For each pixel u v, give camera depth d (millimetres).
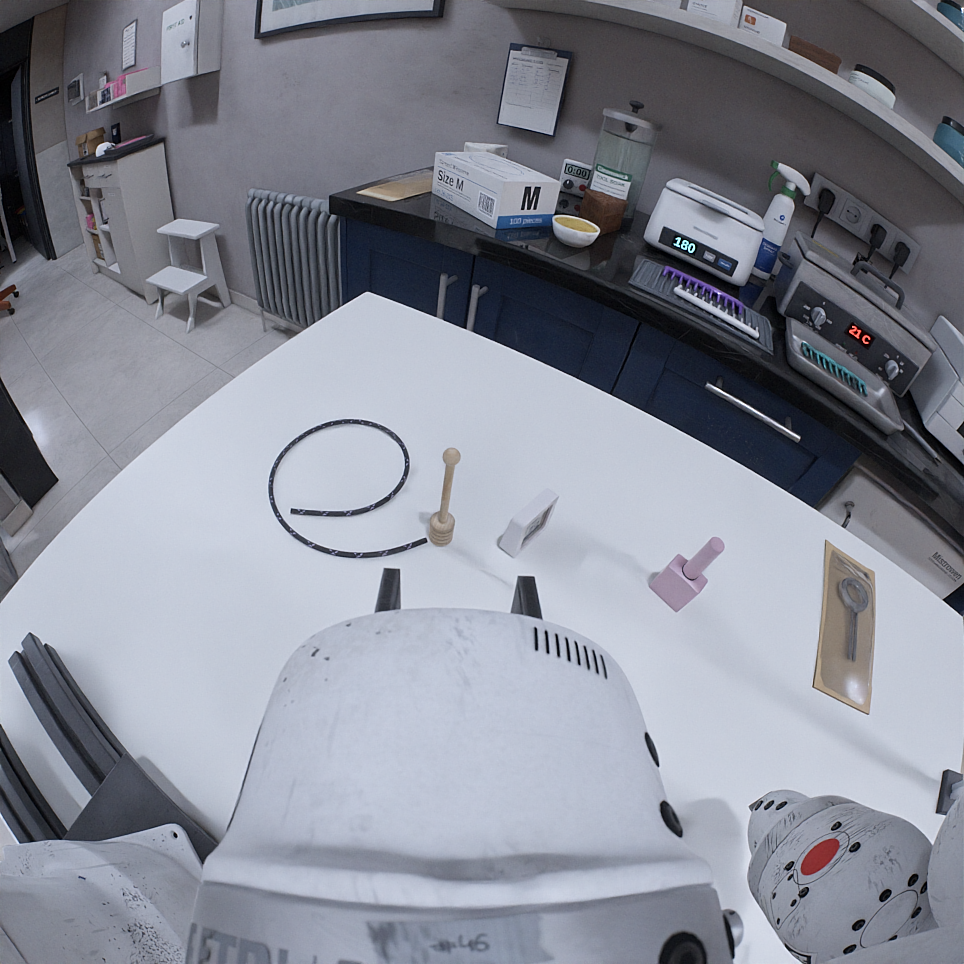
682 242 676
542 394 525
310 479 408
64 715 196
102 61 1148
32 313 1920
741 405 579
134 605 300
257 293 1648
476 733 55
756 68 528
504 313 757
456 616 77
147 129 1444
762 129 626
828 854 95
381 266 818
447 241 683
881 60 311
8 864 63
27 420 1377
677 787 269
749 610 374
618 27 609
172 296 2047
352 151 1164
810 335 590
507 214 652
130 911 87
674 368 649
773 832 148
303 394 477
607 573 385
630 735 63
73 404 1474
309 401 471
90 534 329
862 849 81
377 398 486
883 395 546
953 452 506
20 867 68
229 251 1782
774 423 564
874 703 308
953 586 535
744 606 377
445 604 350
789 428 563
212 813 217
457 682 63
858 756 272
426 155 1078
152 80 1133
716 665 337
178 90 1202
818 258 532
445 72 867
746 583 393
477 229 657
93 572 308
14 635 245
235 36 934
